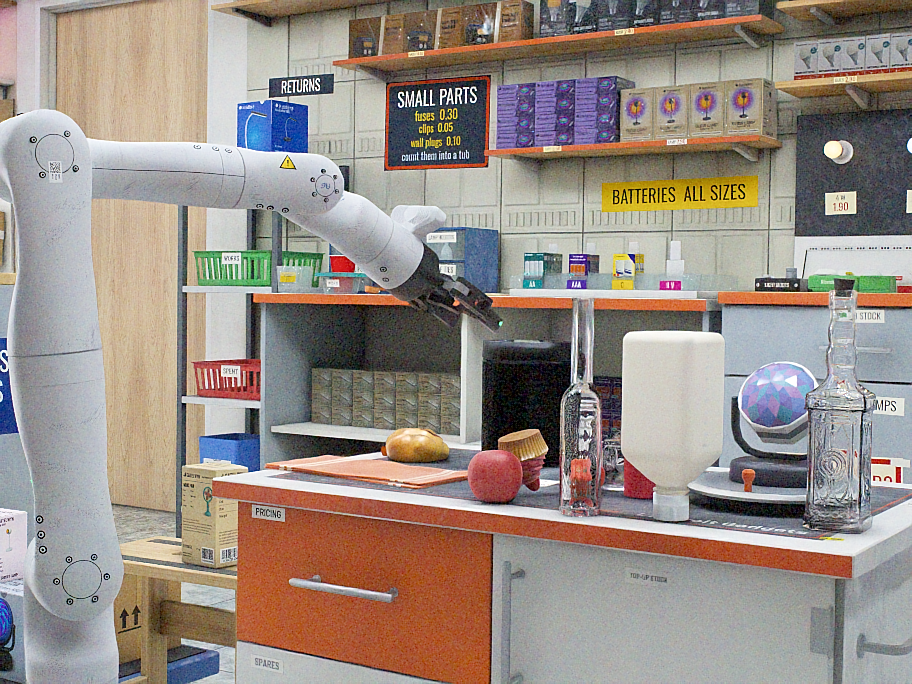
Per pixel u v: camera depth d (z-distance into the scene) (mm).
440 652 1673
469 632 1649
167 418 5242
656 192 3975
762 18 3596
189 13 5130
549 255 3648
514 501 1679
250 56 4847
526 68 4217
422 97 4432
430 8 4412
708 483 1670
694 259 3914
